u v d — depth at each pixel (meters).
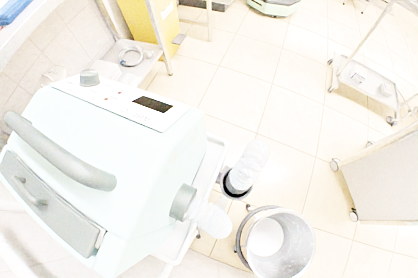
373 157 0.678
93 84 0.282
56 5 0.355
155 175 0.200
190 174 0.385
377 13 1.677
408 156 0.490
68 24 0.749
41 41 0.650
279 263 0.687
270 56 1.343
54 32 0.695
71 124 0.223
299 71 1.288
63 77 0.659
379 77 1.110
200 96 1.232
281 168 1.045
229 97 1.221
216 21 1.514
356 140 1.081
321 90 1.225
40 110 0.236
